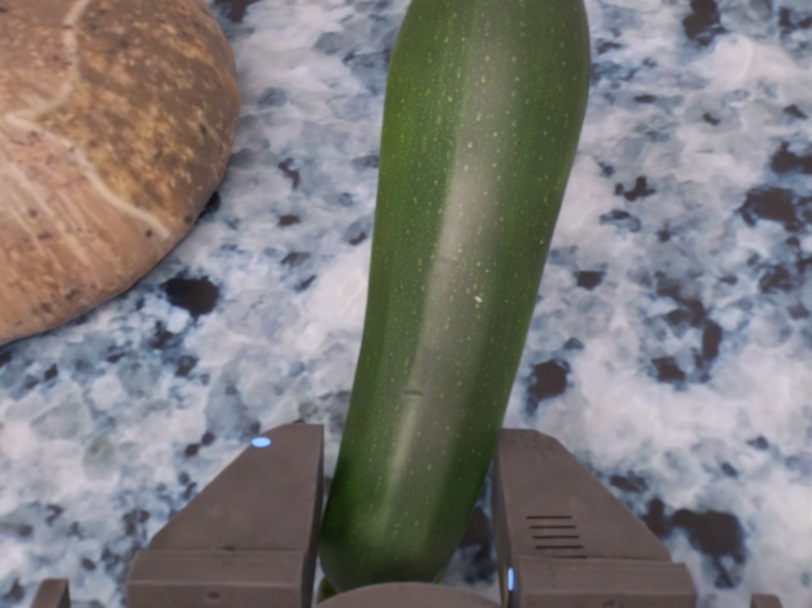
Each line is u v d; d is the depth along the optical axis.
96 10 0.446
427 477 0.321
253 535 0.293
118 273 0.444
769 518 0.411
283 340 0.468
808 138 0.486
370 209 0.494
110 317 0.483
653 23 0.525
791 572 0.401
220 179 0.474
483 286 0.320
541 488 0.315
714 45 0.515
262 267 0.486
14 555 0.437
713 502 0.416
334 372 0.458
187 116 0.450
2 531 0.442
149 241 0.447
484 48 0.317
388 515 0.321
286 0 0.558
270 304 0.477
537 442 0.337
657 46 0.518
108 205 0.431
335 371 0.459
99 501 0.443
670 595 0.264
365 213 0.493
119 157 0.432
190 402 0.459
